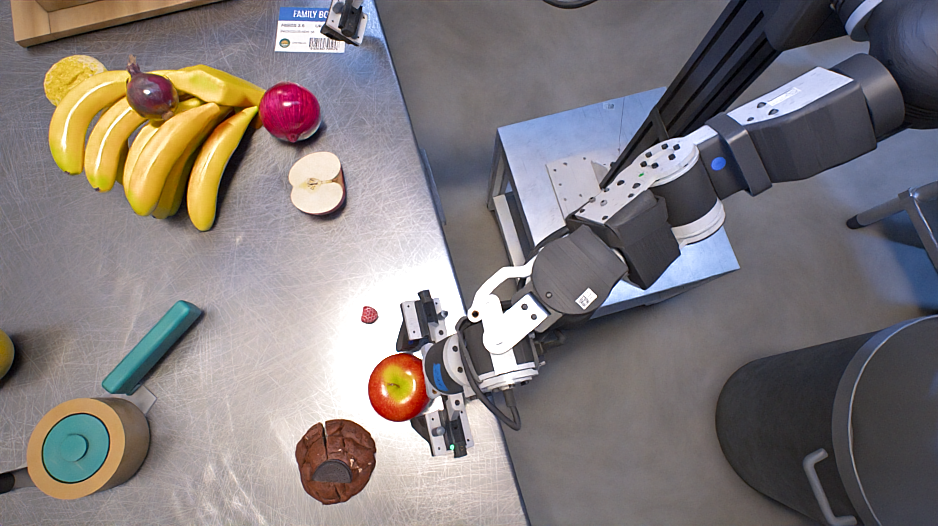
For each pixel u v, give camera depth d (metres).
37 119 0.726
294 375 0.648
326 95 0.740
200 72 0.644
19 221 0.691
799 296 1.546
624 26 1.758
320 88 0.742
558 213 1.100
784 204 1.614
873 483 1.323
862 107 0.392
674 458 1.435
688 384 1.482
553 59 1.725
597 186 1.105
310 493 0.606
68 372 0.646
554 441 1.442
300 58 0.753
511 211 1.598
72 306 0.665
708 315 1.529
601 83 1.706
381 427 0.635
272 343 0.657
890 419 1.333
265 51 0.755
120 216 0.694
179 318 0.618
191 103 0.667
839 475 0.932
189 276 0.676
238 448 0.627
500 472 0.624
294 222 0.695
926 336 1.087
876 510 1.246
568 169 1.113
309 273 0.679
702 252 1.084
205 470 0.621
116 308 0.665
